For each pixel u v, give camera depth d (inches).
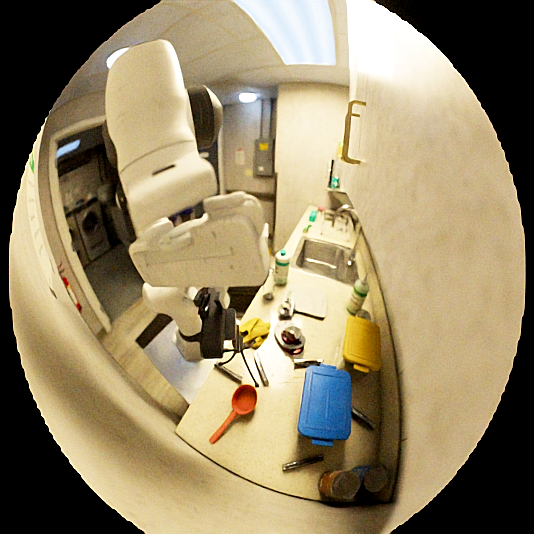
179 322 20.86
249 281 7.09
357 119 10.84
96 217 97.83
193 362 24.72
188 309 21.43
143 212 3.18
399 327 2.55
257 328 24.53
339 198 60.45
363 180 8.05
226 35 23.26
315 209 84.62
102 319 53.16
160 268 7.52
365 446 11.94
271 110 88.37
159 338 27.26
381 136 4.71
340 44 23.22
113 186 113.81
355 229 63.23
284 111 69.06
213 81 56.44
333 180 58.86
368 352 17.55
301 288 33.33
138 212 3.11
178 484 3.25
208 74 47.87
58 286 8.02
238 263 6.64
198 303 9.17
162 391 43.87
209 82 55.94
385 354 19.58
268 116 92.36
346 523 2.40
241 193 5.62
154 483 2.22
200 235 6.10
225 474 9.12
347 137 8.82
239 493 5.80
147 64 2.11
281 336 24.42
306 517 3.86
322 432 11.20
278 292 33.27
